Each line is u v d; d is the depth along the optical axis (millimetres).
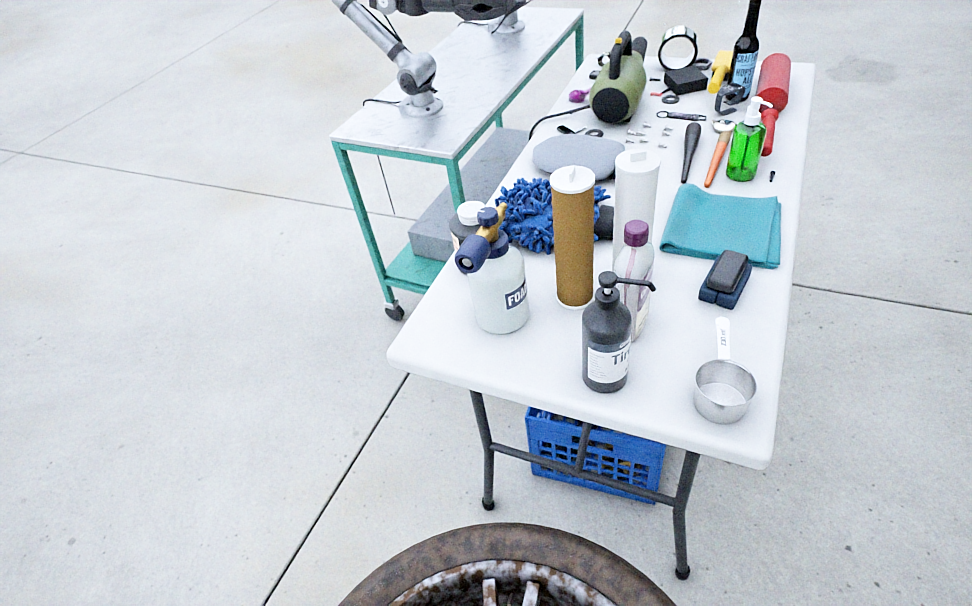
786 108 1366
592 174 849
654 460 1350
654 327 950
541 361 930
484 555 910
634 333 917
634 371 893
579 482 1546
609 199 1206
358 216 1768
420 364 966
